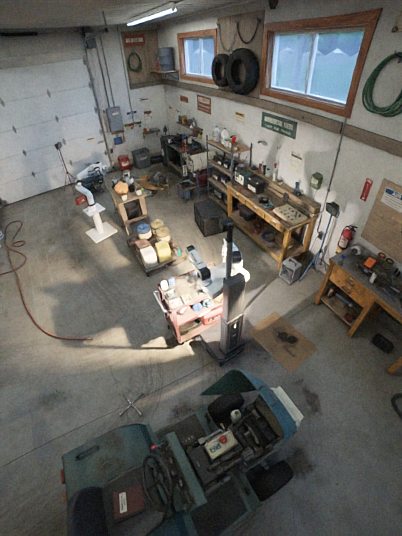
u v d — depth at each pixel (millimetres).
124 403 2836
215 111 5236
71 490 1756
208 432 2295
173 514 1704
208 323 3413
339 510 2032
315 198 3817
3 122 5459
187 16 4699
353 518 1997
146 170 7458
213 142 4984
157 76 6610
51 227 5578
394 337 3235
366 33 2308
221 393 1744
